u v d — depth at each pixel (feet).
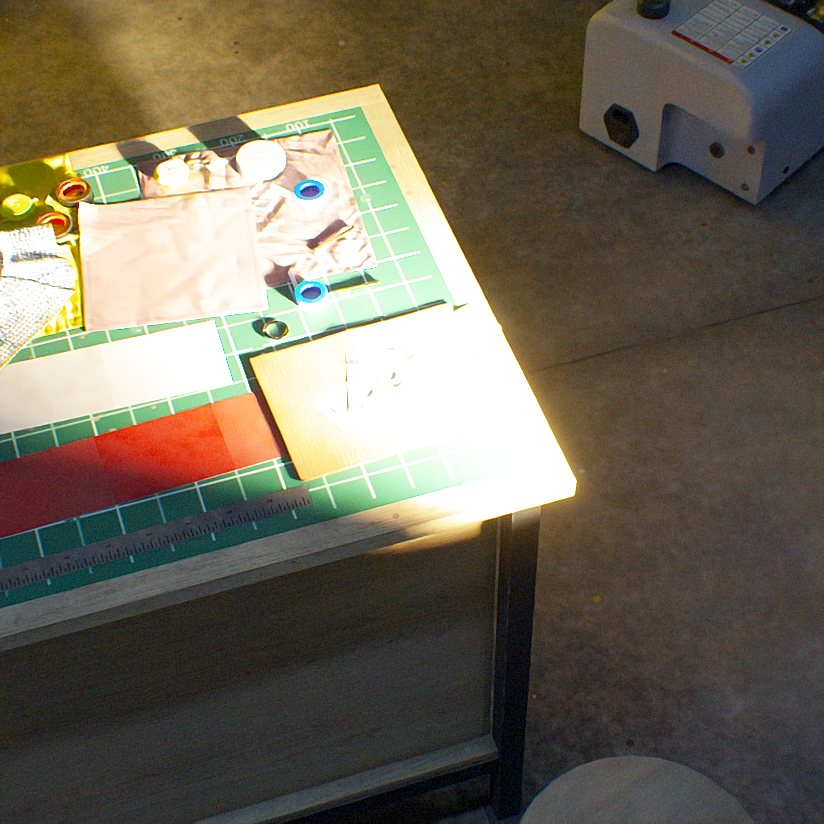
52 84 13.530
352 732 8.635
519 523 7.543
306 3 14.124
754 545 10.679
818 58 11.974
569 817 7.316
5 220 8.268
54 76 13.590
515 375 7.644
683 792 7.381
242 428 7.471
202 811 8.736
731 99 11.720
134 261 8.114
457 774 9.035
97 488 7.278
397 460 7.353
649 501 10.902
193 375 7.666
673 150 12.653
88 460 7.373
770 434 11.227
